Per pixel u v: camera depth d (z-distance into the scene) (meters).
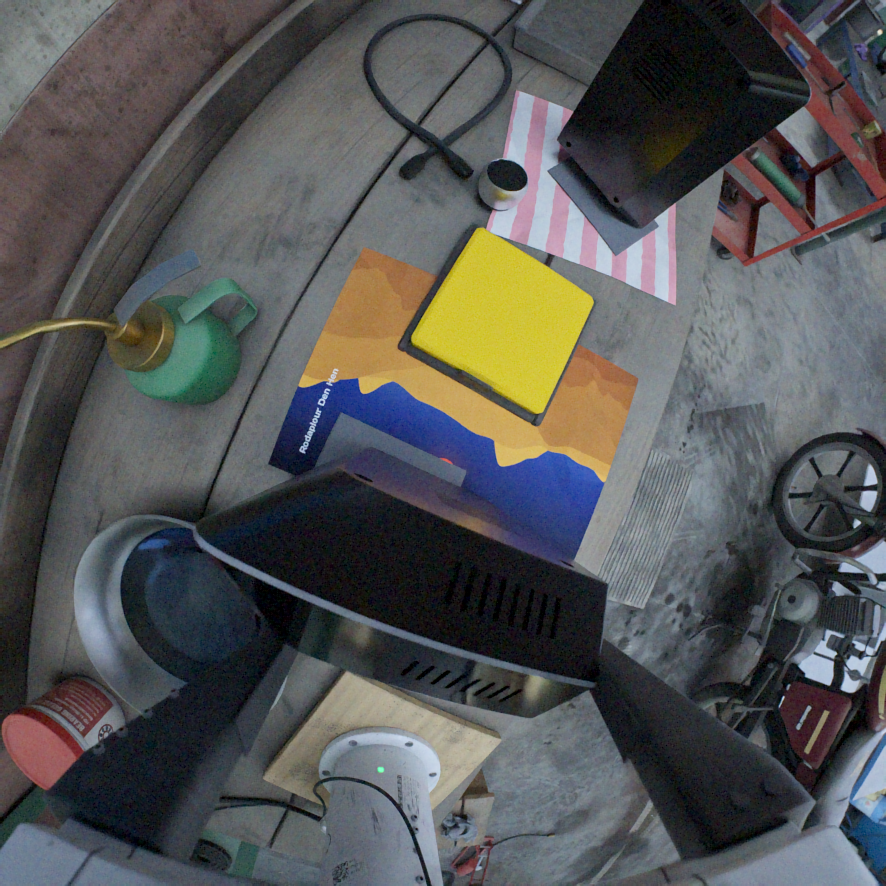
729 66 0.134
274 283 0.284
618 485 0.341
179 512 0.275
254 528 0.083
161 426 0.271
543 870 1.314
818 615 0.960
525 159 0.317
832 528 1.561
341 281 0.294
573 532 0.334
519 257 0.295
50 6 0.078
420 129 0.287
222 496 0.282
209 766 0.054
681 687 1.377
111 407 0.261
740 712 1.016
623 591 1.281
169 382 0.210
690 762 0.056
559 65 0.315
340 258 0.293
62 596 0.251
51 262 0.182
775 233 1.432
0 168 0.111
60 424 0.235
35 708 0.183
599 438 0.335
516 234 0.317
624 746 0.073
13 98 0.094
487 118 0.310
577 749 1.293
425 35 0.295
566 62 0.306
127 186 0.202
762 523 1.425
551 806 1.290
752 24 0.113
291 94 0.276
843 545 0.986
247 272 0.279
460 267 0.287
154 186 0.221
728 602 1.401
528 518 0.326
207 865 0.559
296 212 0.284
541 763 1.266
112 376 0.260
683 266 0.352
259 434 0.286
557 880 1.337
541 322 0.300
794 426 1.456
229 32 0.196
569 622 0.102
